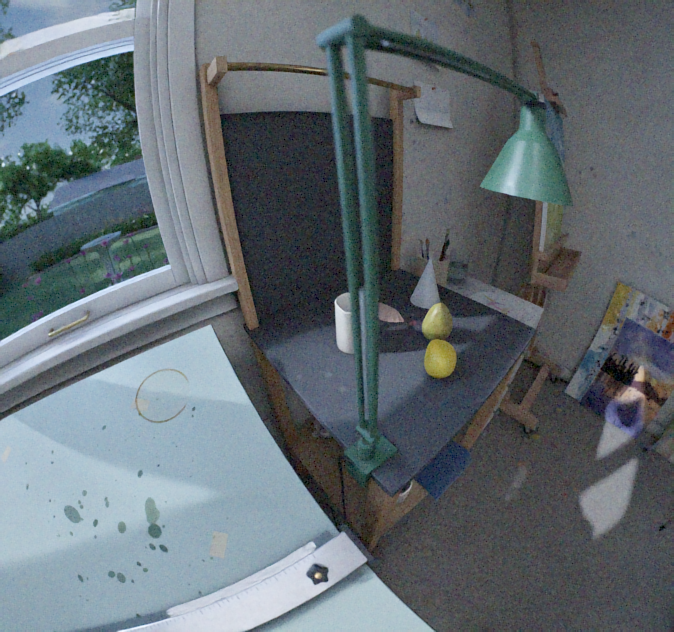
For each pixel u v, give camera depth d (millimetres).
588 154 819
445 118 737
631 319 872
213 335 434
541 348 1454
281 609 166
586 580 390
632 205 727
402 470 307
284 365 493
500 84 194
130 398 324
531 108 245
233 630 136
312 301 693
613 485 692
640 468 680
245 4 281
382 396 419
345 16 397
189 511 237
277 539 233
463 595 545
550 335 1376
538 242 841
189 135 372
